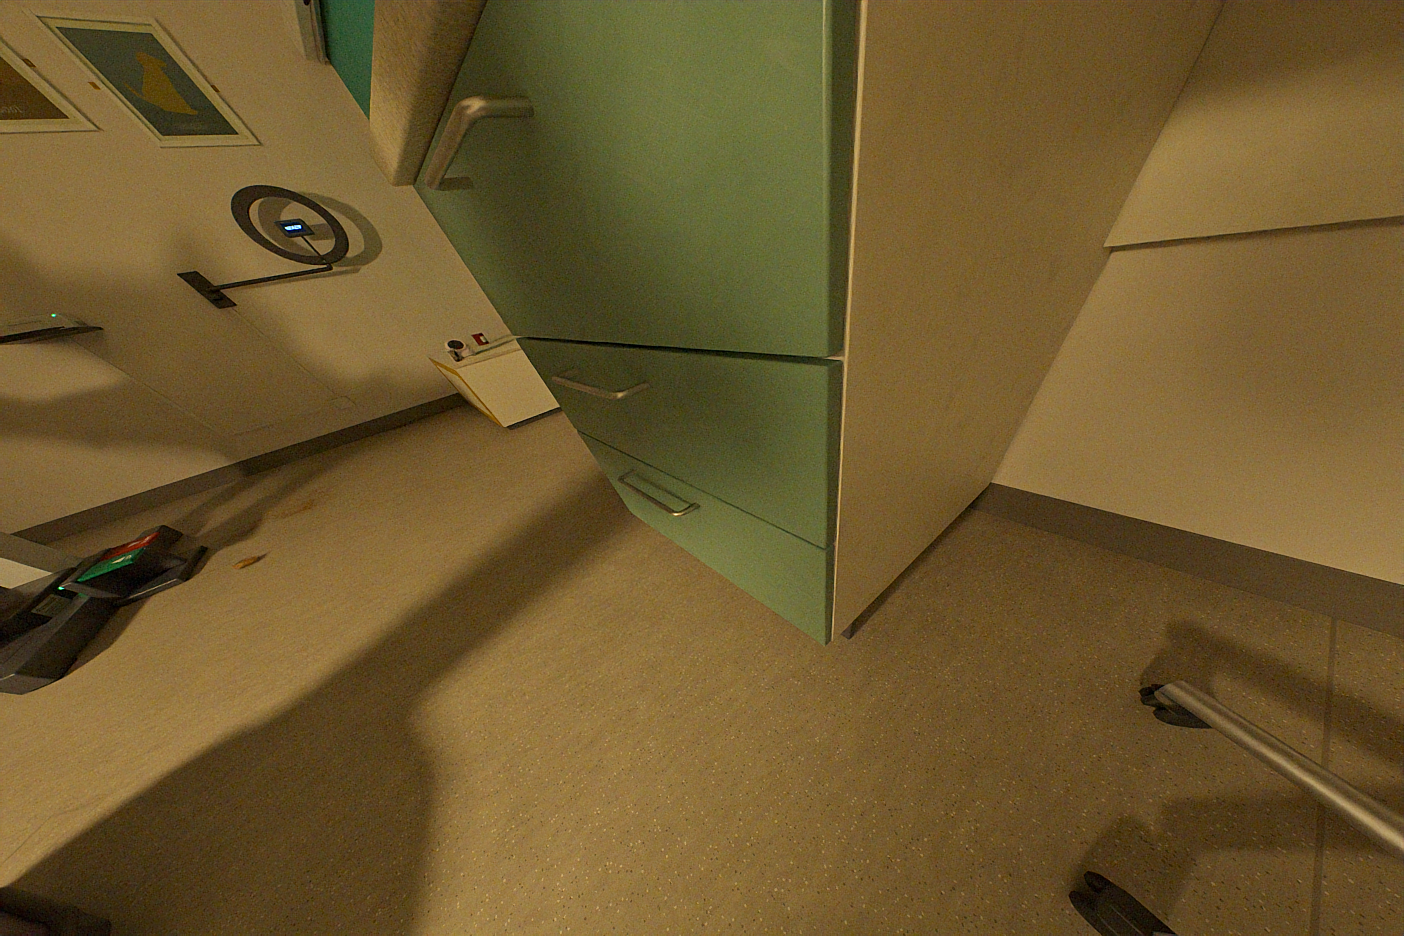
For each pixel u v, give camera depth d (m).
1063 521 0.677
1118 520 0.611
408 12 0.194
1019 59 0.158
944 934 0.346
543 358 0.516
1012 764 0.438
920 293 0.202
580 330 0.361
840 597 0.424
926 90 0.134
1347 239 0.327
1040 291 0.333
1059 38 0.168
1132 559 0.633
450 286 2.144
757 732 0.516
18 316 1.404
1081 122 0.222
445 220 0.415
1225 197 0.324
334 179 1.705
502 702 0.624
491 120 0.235
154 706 0.757
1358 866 0.336
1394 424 0.373
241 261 1.656
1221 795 0.387
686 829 0.443
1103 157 0.271
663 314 0.248
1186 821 0.377
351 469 1.787
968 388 0.340
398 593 0.921
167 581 1.138
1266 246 0.356
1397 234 0.311
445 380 2.351
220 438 1.874
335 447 2.169
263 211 1.628
